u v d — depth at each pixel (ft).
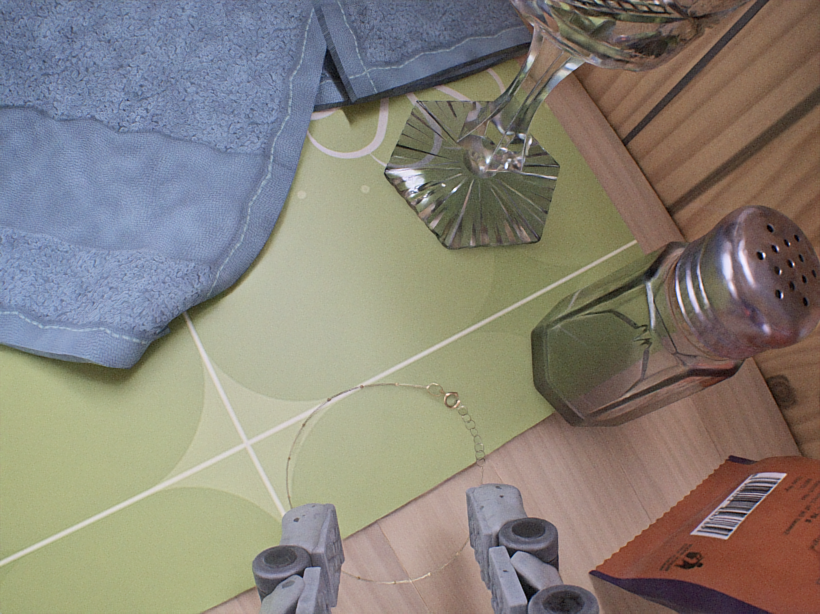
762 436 0.724
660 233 0.782
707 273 0.412
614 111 0.812
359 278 0.644
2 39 0.507
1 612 0.443
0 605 0.445
